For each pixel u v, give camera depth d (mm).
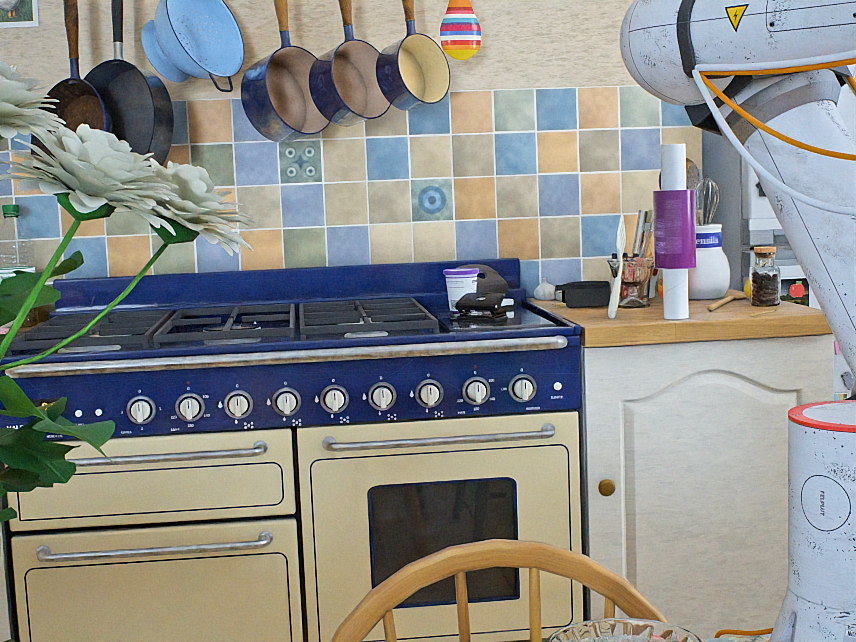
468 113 2857
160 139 2543
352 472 2295
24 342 2235
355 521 2306
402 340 2262
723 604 2405
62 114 2685
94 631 2275
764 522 2396
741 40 943
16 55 2742
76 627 2271
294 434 2318
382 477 2302
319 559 2306
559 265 2919
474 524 2826
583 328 2304
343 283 2837
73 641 2273
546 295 2836
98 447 551
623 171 2912
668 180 2327
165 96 2566
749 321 2325
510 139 2874
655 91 1069
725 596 2404
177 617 2289
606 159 2903
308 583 2309
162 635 2290
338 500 2298
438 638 2348
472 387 2285
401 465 2304
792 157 1069
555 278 2921
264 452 2270
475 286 2565
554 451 2332
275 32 2798
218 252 2830
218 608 2296
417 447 2303
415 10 2826
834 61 868
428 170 2862
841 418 915
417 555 2819
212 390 2251
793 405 2380
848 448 882
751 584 2407
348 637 1164
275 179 2825
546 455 2332
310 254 2853
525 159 2882
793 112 1074
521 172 2884
